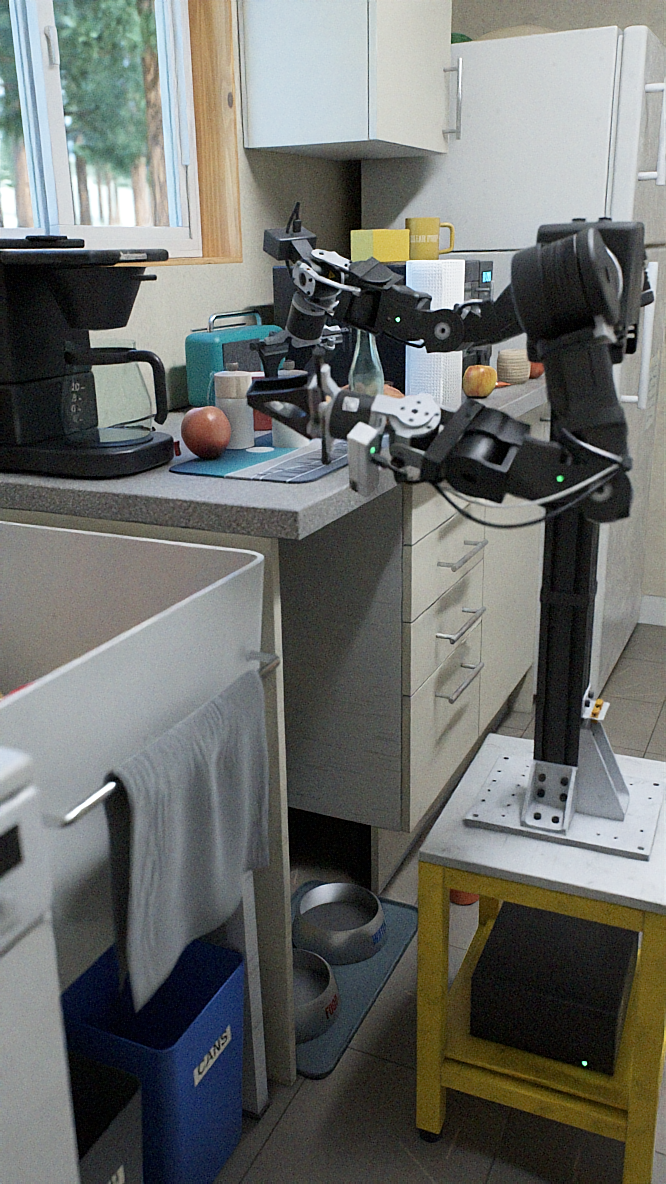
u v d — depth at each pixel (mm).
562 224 1179
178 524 1365
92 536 1384
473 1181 1424
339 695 1945
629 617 3153
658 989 1264
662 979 1258
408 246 2257
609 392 1049
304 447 1658
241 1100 1470
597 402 1048
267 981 1541
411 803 1957
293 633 1949
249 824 1186
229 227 2264
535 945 1501
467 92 2462
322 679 1951
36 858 707
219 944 1561
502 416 1106
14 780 679
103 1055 1298
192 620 1125
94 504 1415
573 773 1374
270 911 1497
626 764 1552
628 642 3300
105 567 1387
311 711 1984
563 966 1458
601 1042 1388
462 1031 1481
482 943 1664
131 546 1360
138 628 1033
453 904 2009
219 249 2290
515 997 1421
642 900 1237
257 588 1253
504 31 2542
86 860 1020
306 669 1960
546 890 1286
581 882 1269
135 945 978
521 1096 1396
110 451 1460
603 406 1046
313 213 2564
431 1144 1482
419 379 1986
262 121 2194
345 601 1879
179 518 1361
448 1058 1452
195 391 2019
